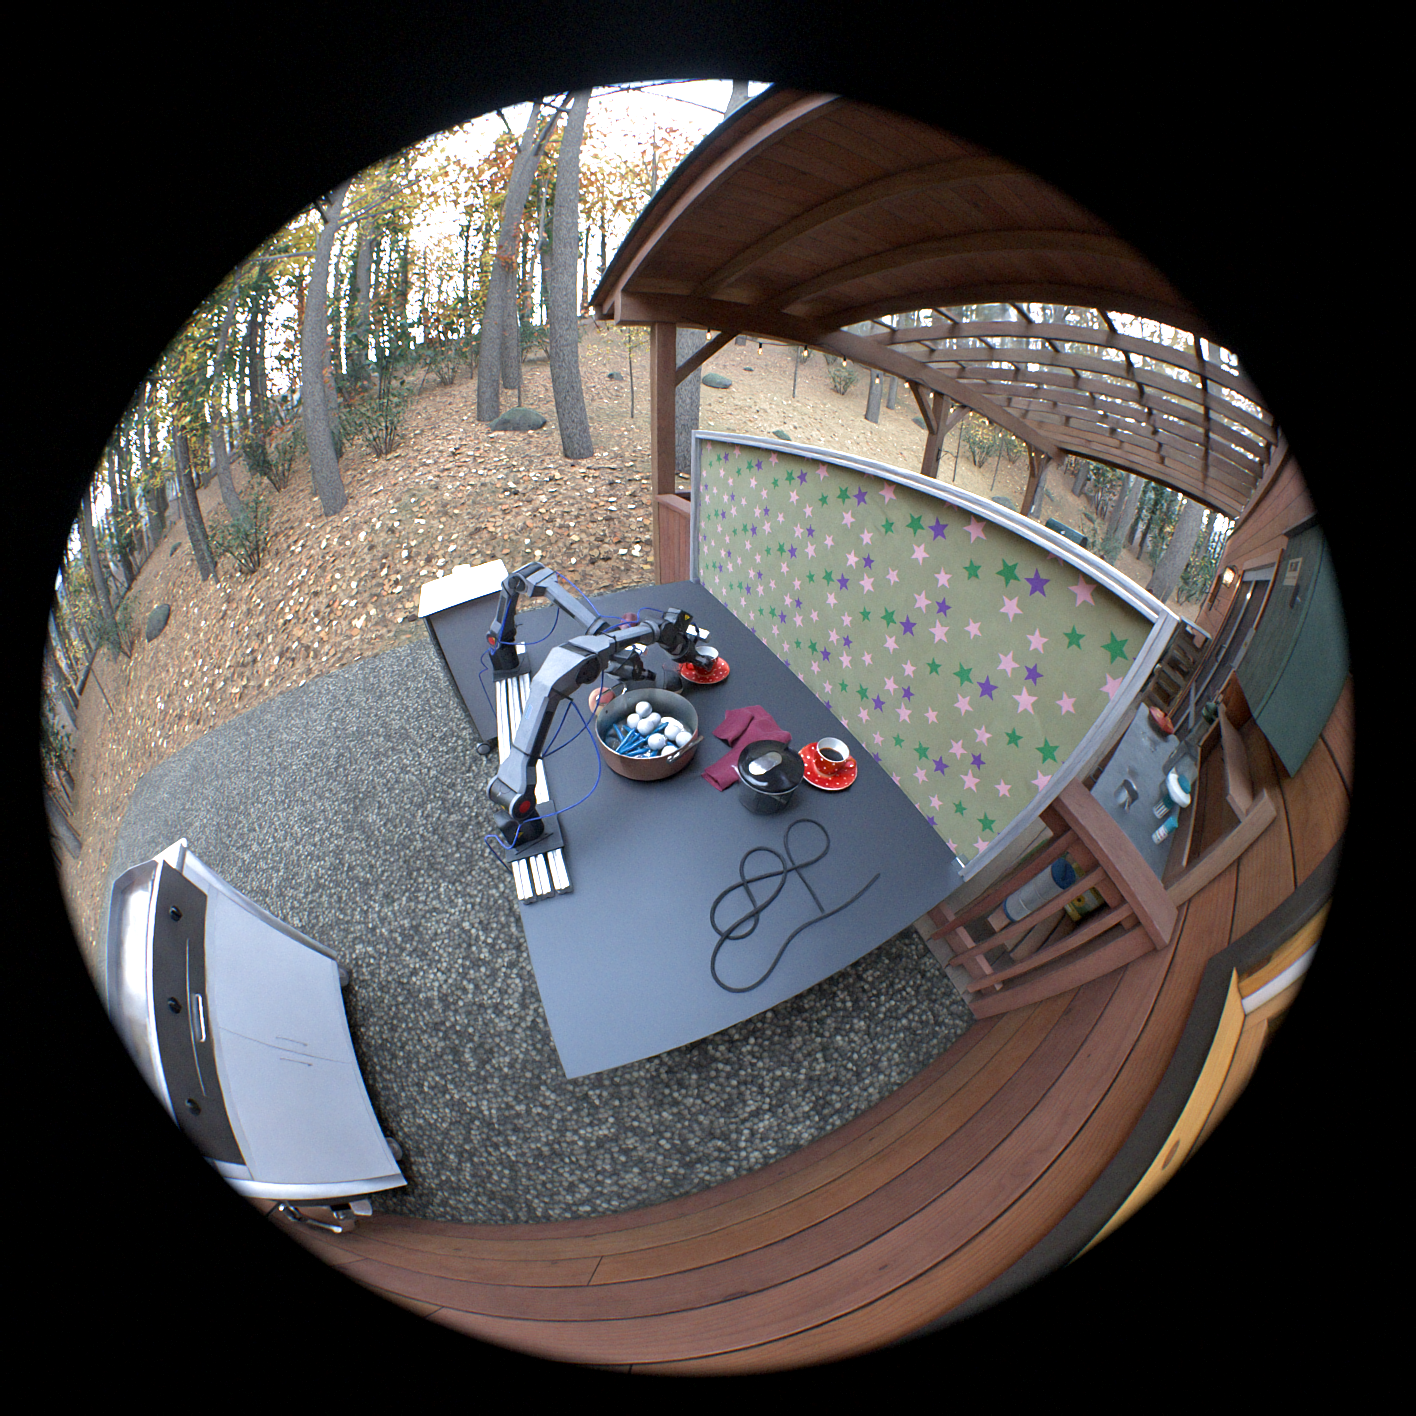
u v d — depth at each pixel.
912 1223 0.191
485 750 1.946
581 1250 0.310
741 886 0.741
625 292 1.400
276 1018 0.466
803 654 1.171
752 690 1.180
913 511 0.639
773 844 0.810
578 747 0.999
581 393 3.815
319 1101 0.388
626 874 0.754
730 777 0.919
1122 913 0.507
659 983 0.599
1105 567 0.318
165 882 0.271
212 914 0.422
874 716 0.949
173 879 0.309
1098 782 0.755
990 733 0.631
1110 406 1.341
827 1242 0.230
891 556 0.739
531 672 1.233
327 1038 0.631
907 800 0.890
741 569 1.361
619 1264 0.251
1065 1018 0.526
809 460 0.846
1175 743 0.876
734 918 0.692
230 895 0.538
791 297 1.563
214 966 0.333
